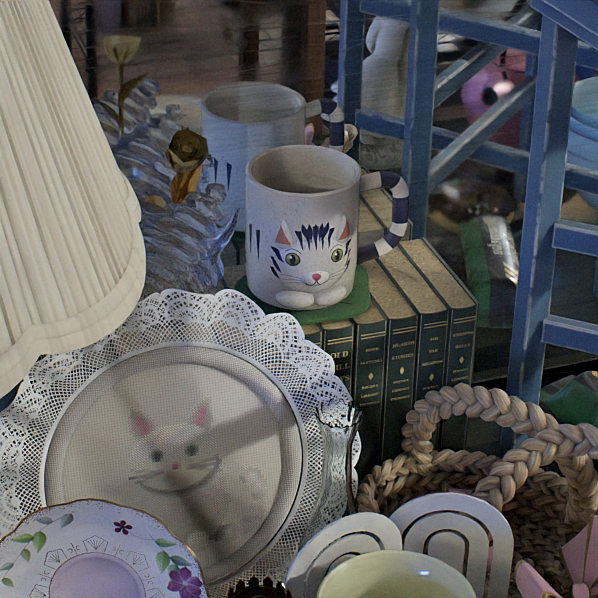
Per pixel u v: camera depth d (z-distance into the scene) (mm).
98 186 801
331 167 1118
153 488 1039
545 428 1059
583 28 991
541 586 914
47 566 944
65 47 827
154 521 930
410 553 928
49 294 748
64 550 942
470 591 897
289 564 1073
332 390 1061
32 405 989
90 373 1025
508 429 1178
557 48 1038
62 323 751
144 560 945
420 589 929
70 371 997
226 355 1038
